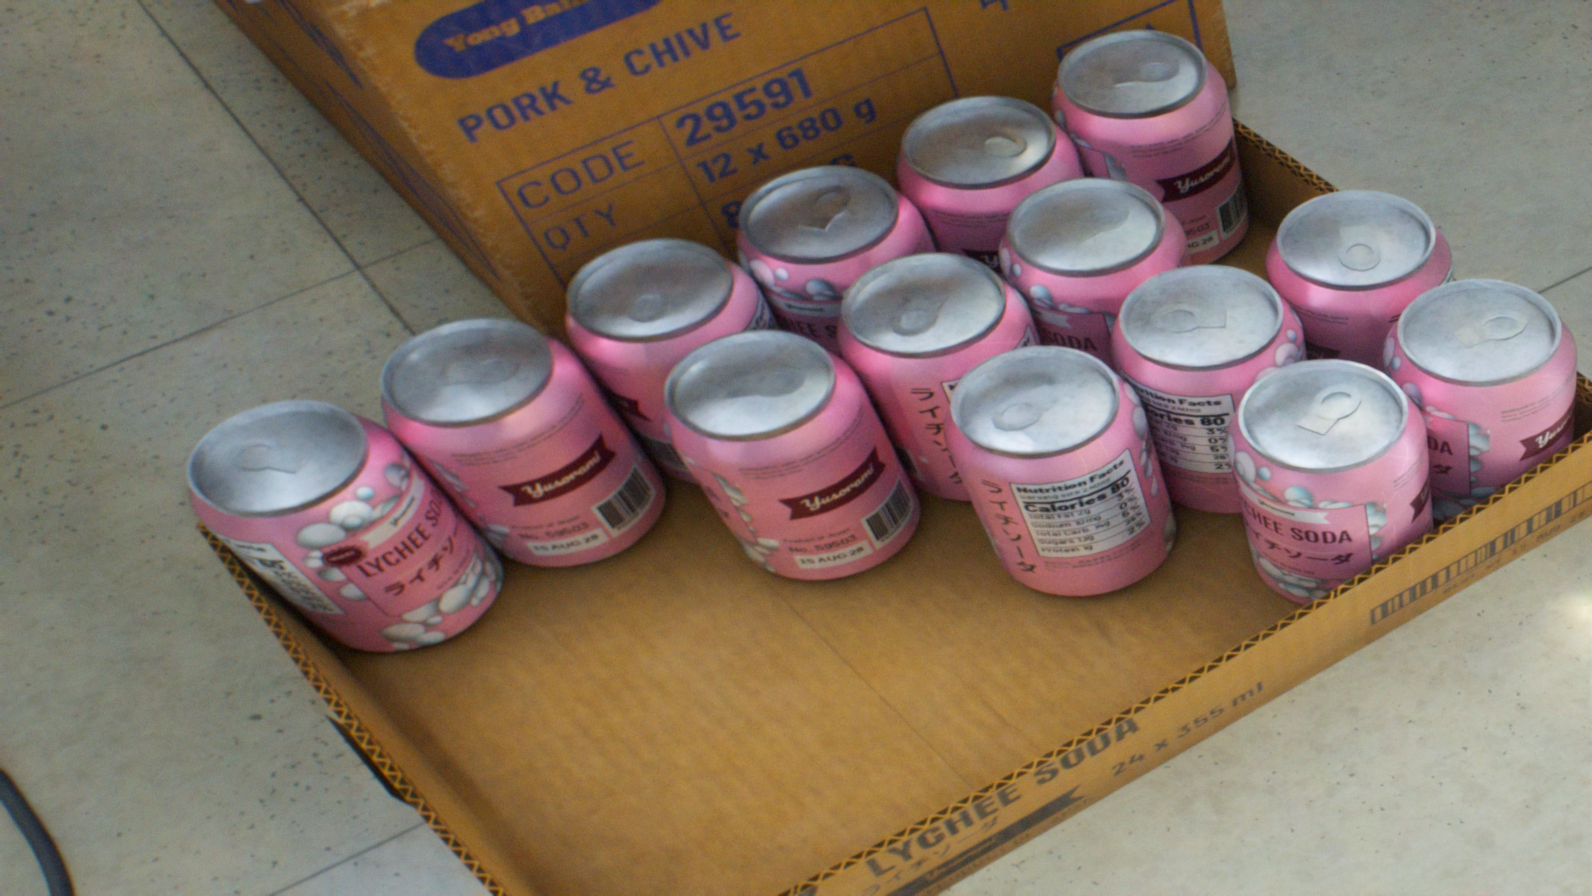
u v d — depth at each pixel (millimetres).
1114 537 833
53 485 918
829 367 802
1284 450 782
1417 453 795
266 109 1057
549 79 823
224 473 774
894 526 866
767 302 865
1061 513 806
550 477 821
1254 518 818
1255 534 832
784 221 849
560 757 832
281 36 927
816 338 874
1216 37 1030
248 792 830
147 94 1063
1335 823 824
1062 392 798
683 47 848
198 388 951
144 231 1007
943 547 893
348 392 950
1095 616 873
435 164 822
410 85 789
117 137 1045
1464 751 843
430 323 974
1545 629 878
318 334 970
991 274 829
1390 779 836
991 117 885
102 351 963
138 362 960
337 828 821
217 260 997
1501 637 875
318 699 855
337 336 969
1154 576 885
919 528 899
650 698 848
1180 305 822
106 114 1054
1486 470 846
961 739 838
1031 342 838
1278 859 815
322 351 964
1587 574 894
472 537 846
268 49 1029
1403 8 1105
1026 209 855
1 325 972
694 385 799
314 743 843
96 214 1014
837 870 744
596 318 819
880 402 836
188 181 1027
